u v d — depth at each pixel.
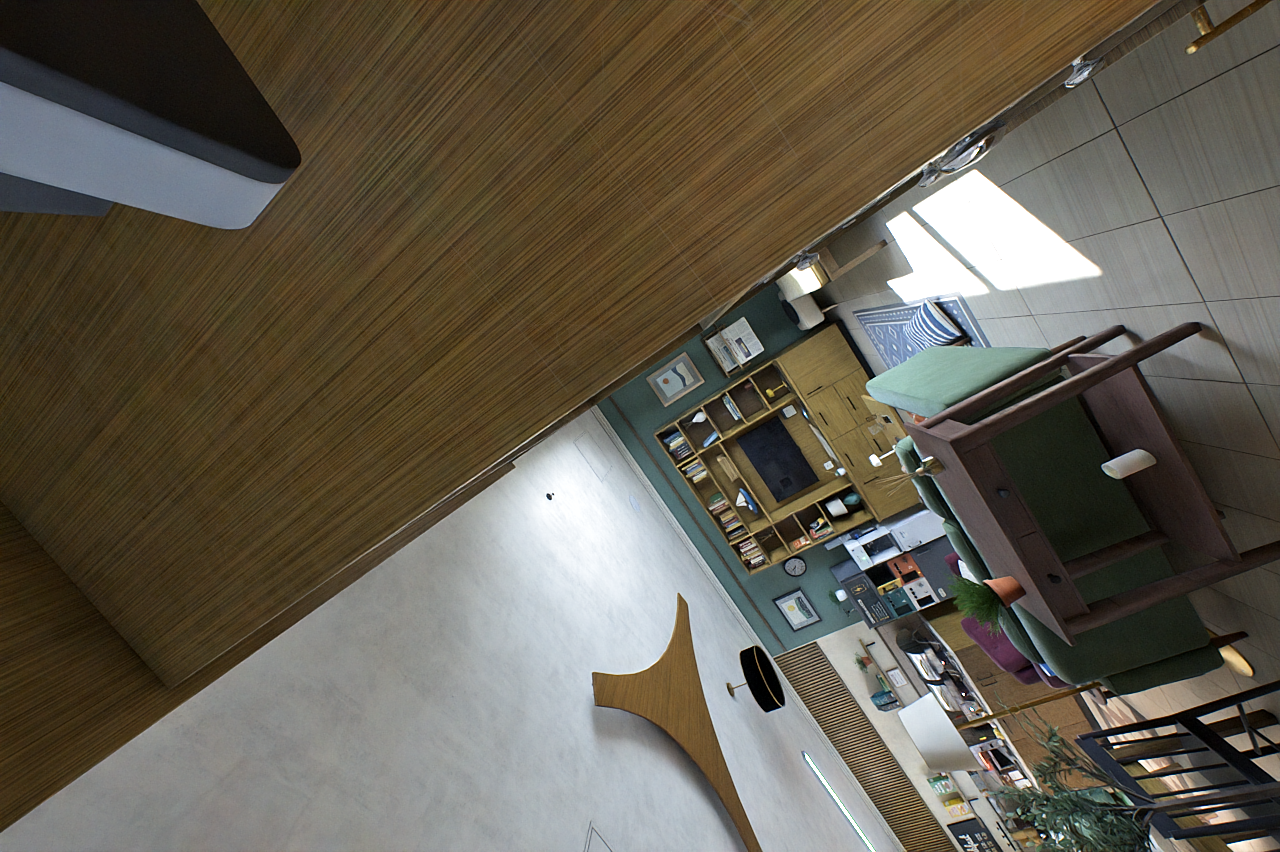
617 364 0.237
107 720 0.348
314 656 1.219
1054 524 1.711
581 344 0.238
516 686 1.769
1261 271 1.028
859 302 3.297
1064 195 1.352
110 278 0.286
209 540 0.329
